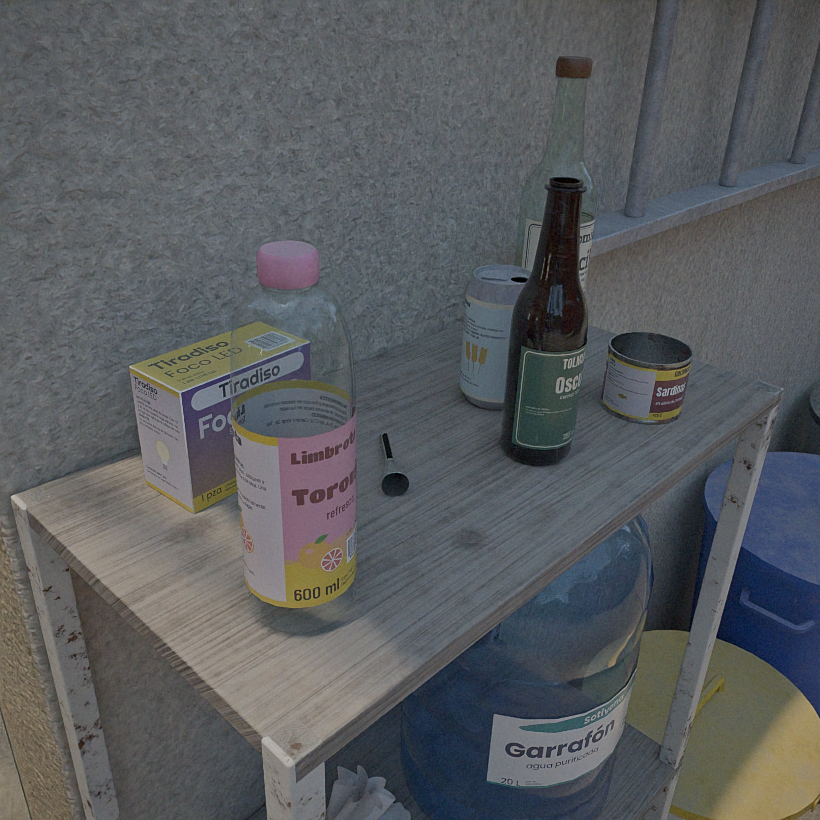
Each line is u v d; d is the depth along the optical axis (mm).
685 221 1096
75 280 587
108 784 749
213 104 617
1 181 528
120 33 550
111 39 547
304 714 435
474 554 560
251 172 663
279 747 416
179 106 598
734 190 1193
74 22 527
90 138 559
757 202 1461
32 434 604
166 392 555
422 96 772
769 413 806
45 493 608
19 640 696
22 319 569
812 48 1398
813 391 2085
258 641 481
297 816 428
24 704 766
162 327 653
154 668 778
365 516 595
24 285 561
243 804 960
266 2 620
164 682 794
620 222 1014
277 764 415
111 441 655
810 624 1448
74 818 776
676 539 1797
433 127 797
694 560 1952
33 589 641
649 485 645
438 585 530
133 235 607
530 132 912
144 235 613
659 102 974
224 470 600
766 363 1825
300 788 421
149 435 592
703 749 1261
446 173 834
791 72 1370
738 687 1375
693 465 693
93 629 708
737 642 1594
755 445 826
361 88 715
